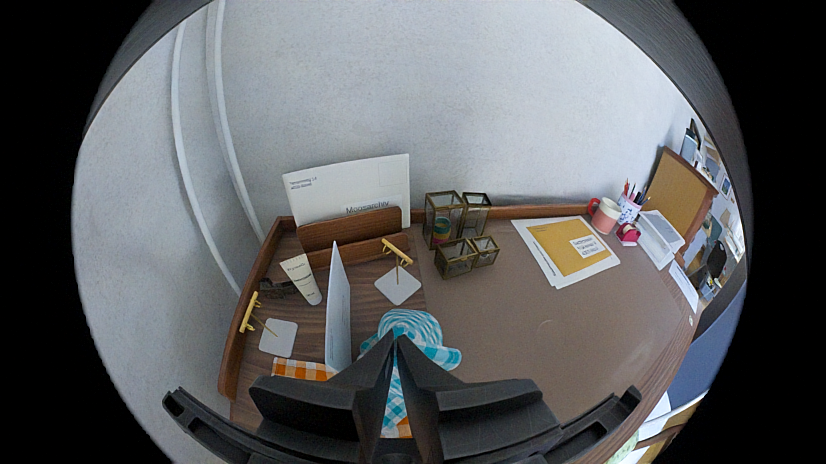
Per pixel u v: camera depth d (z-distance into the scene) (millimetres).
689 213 327
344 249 351
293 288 291
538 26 277
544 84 376
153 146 145
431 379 58
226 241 401
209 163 328
